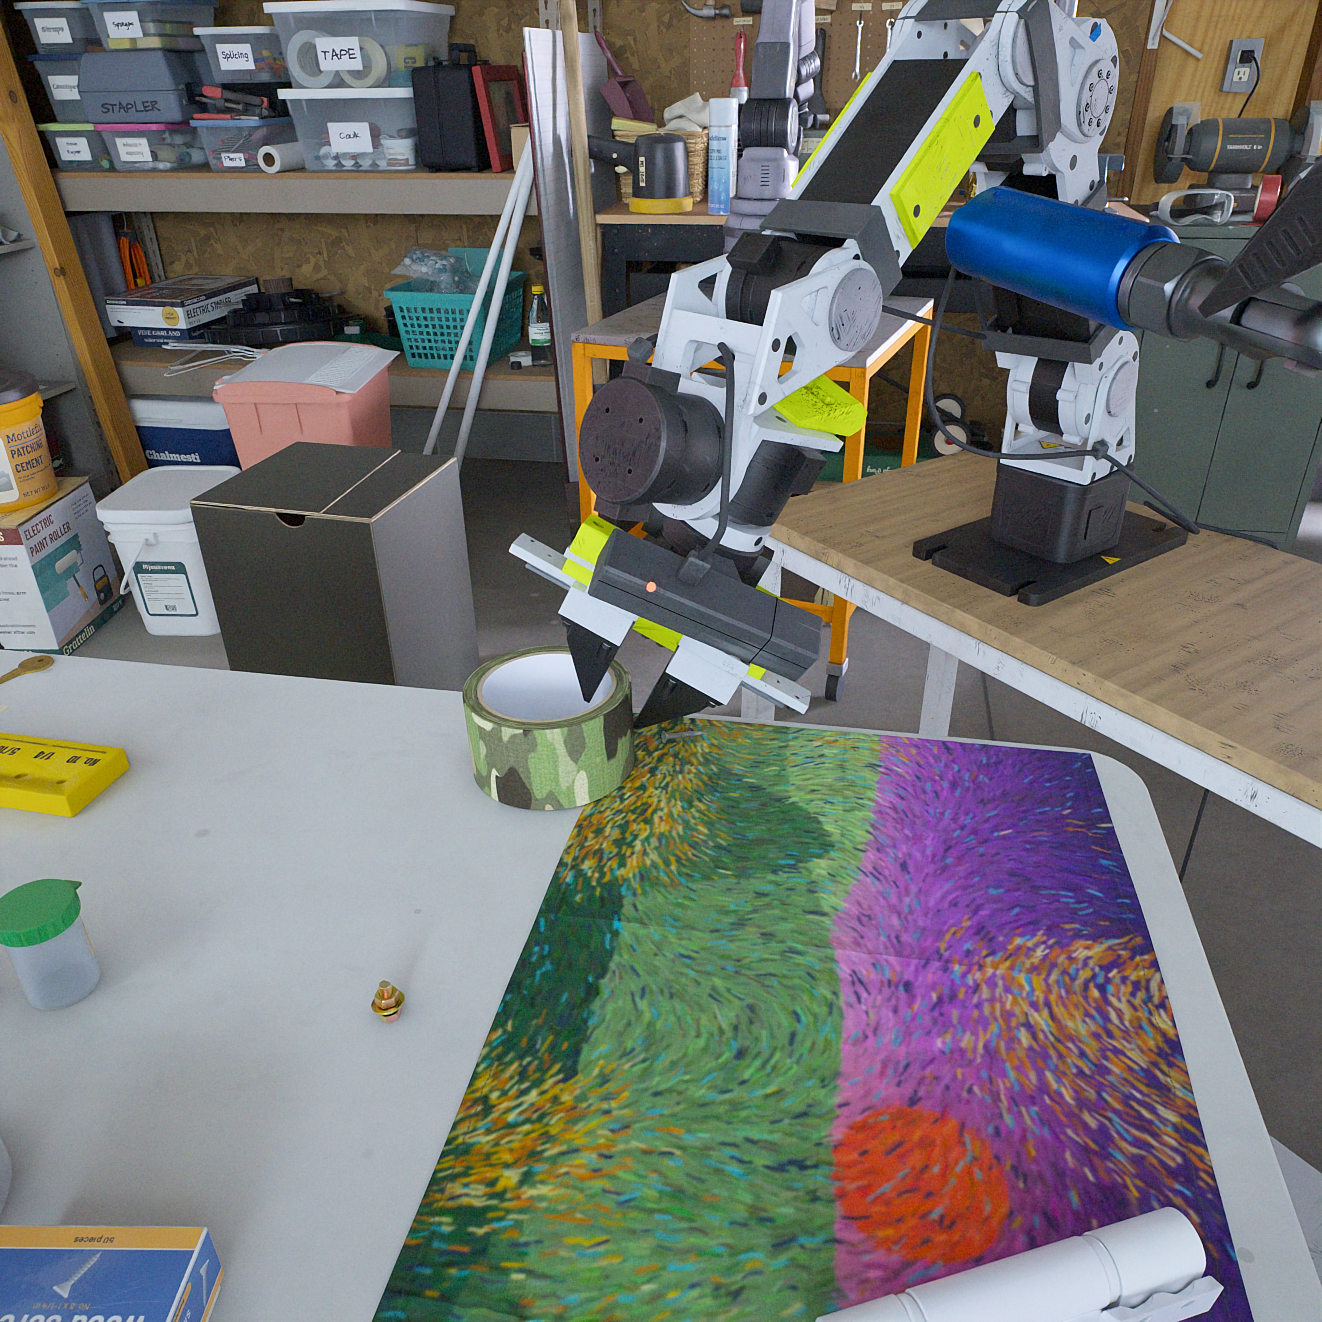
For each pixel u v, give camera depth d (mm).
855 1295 392
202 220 3324
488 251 3079
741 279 555
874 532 933
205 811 656
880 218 541
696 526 585
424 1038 500
